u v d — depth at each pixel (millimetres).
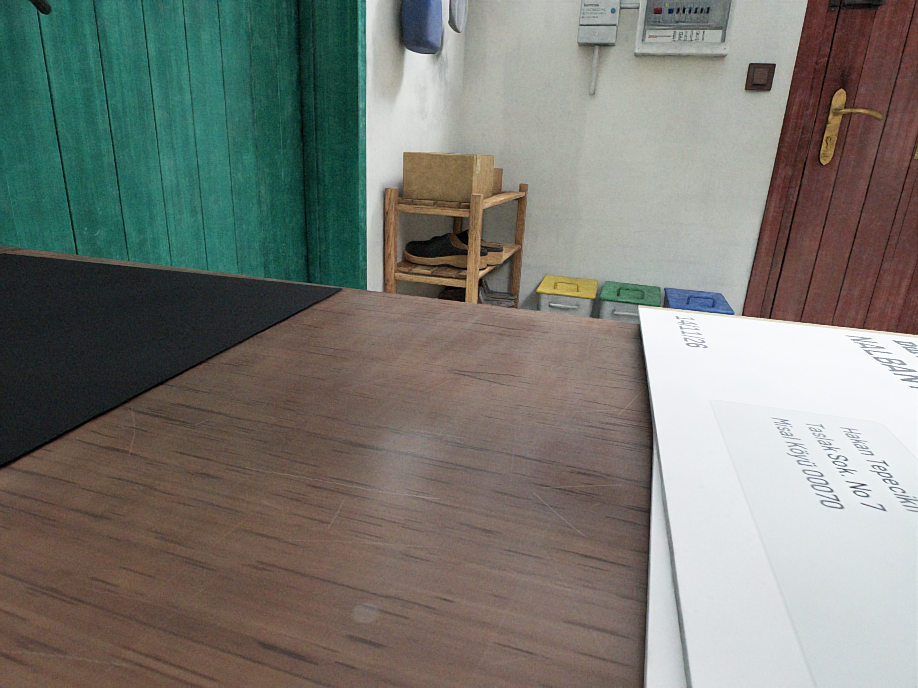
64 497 111
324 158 1500
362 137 1474
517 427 149
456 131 2196
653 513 108
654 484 117
